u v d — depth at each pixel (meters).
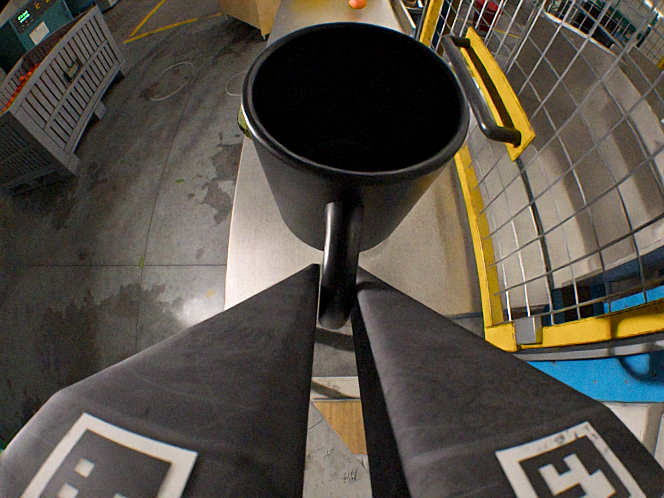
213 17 1.894
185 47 1.724
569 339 0.219
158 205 1.269
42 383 0.919
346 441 0.478
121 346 1.048
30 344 0.978
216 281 1.165
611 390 0.157
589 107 0.569
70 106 1.127
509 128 0.291
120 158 1.364
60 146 1.129
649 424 0.124
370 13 0.706
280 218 0.469
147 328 1.085
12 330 0.981
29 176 1.163
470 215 0.451
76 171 1.322
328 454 0.268
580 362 0.209
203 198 1.284
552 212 0.497
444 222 0.477
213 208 1.269
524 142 0.284
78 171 1.341
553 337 0.245
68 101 1.098
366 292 0.087
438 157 0.082
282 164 0.082
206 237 1.224
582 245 0.477
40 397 0.888
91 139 1.425
